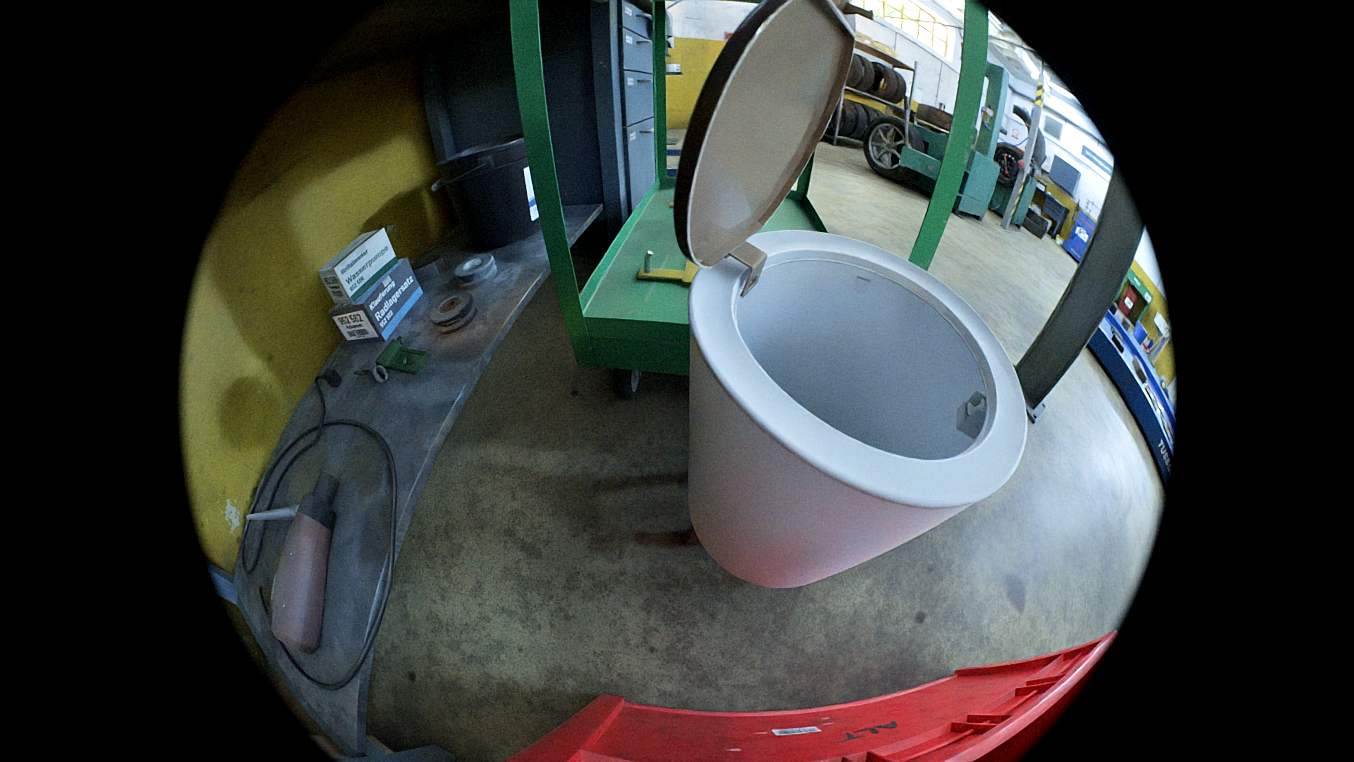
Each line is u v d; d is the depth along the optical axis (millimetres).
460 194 564
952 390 231
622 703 303
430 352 475
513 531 476
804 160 205
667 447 577
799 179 798
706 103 76
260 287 286
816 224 719
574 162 804
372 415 392
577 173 833
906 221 1418
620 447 577
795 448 124
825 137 3551
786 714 292
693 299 182
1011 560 386
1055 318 485
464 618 377
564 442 581
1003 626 309
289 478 302
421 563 421
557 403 635
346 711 119
